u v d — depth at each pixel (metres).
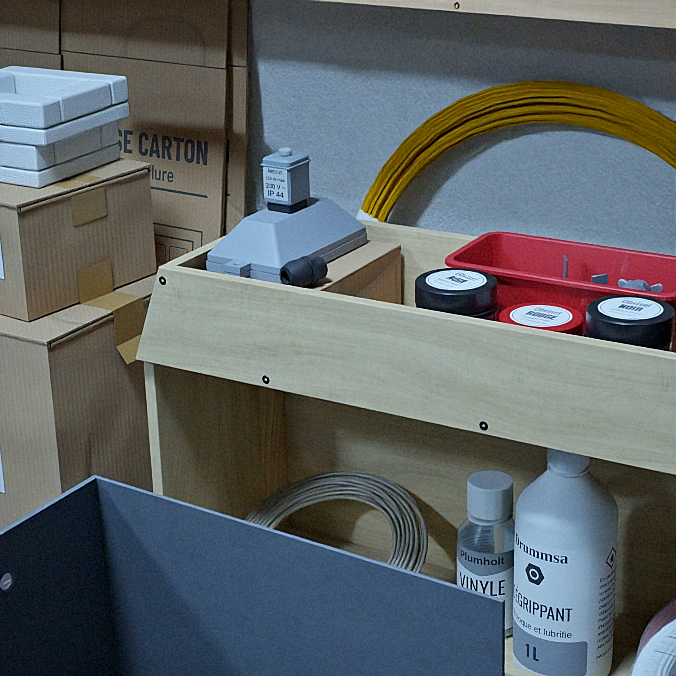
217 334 1.353
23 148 1.555
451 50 1.604
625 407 1.167
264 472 1.616
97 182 1.591
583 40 1.517
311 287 1.342
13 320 1.566
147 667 0.528
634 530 1.429
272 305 1.311
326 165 1.741
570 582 1.304
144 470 1.682
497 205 1.632
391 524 1.506
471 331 1.216
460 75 1.607
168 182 1.819
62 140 1.564
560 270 1.367
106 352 1.591
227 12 1.729
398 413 1.279
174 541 0.499
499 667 0.438
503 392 1.219
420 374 1.255
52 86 1.657
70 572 0.508
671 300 1.229
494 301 1.258
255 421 1.592
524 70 1.564
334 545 1.606
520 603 1.342
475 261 1.364
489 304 1.251
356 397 1.297
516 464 1.473
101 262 1.619
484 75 1.592
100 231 1.610
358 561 0.456
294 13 1.701
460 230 1.668
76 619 0.515
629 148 1.526
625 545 1.440
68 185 1.575
